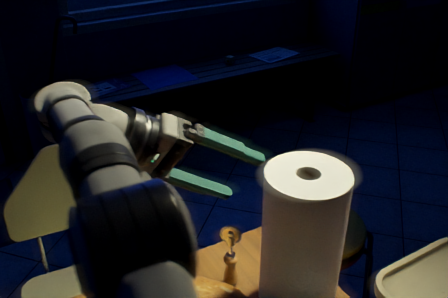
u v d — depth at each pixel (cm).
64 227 129.5
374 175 254.8
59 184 125.4
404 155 273.4
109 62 274.6
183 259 25.8
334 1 305.8
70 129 34.8
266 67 278.8
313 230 67.0
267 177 69.6
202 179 63.3
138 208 25.8
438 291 83.0
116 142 32.7
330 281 73.9
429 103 339.4
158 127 54.4
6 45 241.8
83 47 263.1
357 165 264.3
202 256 94.6
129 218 25.3
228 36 307.8
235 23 306.3
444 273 86.9
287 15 324.3
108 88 251.1
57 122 40.8
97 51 268.2
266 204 70.6
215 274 90.1
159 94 248.0
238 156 58.6
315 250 68.9
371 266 142.9
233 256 83.9
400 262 87.8
